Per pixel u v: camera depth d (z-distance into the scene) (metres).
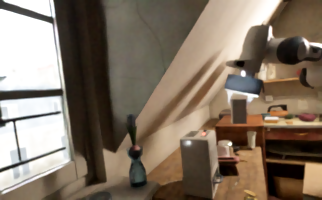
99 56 0.786
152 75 0.696
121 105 0.783
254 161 1.060
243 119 0.727
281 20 2.114
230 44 1.197
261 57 0.673
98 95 0.765
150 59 0.694
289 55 0.630
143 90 0.723
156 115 0.941
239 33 1.192
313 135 1.651
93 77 0.749
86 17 0.736
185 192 0.798
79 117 0.735
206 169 0.741
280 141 2.240
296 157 1.875
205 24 0.668
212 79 1.523
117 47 0.762
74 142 0.706
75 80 0.730
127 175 0.895
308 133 1.666
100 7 0.784
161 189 0.870
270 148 1.973
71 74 0.716
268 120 1.848
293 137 1.723
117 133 0.810
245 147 1.304
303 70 0.920
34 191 0.570
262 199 0.714
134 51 0.724
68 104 0.695
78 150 0.719
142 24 0.694
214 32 0.801
